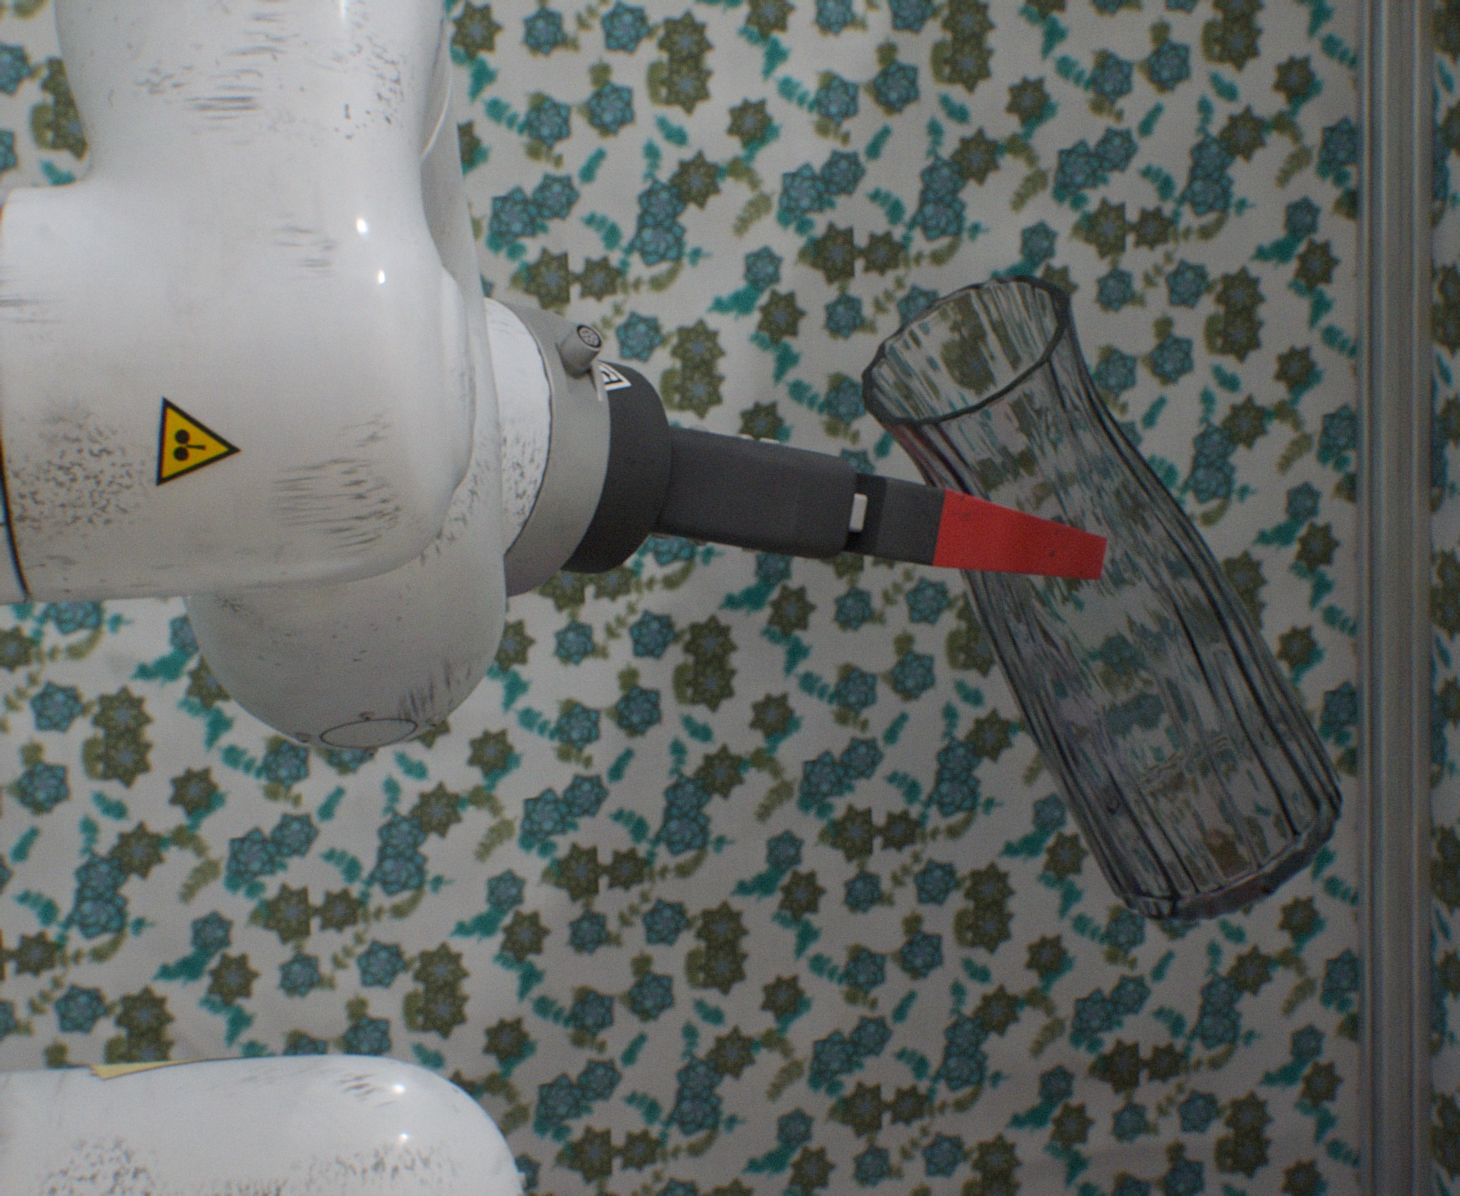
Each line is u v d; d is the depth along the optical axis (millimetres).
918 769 1366
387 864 1305
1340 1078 1450
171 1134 828
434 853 1310
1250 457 1386
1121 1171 1426
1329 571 1406
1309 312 1383
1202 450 1379
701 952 1351
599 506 1039
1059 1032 1406
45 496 733
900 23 1309
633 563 1314
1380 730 1406
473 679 975
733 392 1314
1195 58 1348
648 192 1290
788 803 1351
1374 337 1378
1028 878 1389
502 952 1325
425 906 1312
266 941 1295
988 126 1327
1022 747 1378
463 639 940
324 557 750
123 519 737
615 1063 1348
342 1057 855
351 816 1297
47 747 1257
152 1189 821
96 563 746
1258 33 1355
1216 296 1369
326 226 740
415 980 1316
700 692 1331
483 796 1312
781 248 1310
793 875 1357
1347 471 1401
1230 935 1422
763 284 1310
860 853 1364
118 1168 823
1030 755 1380
